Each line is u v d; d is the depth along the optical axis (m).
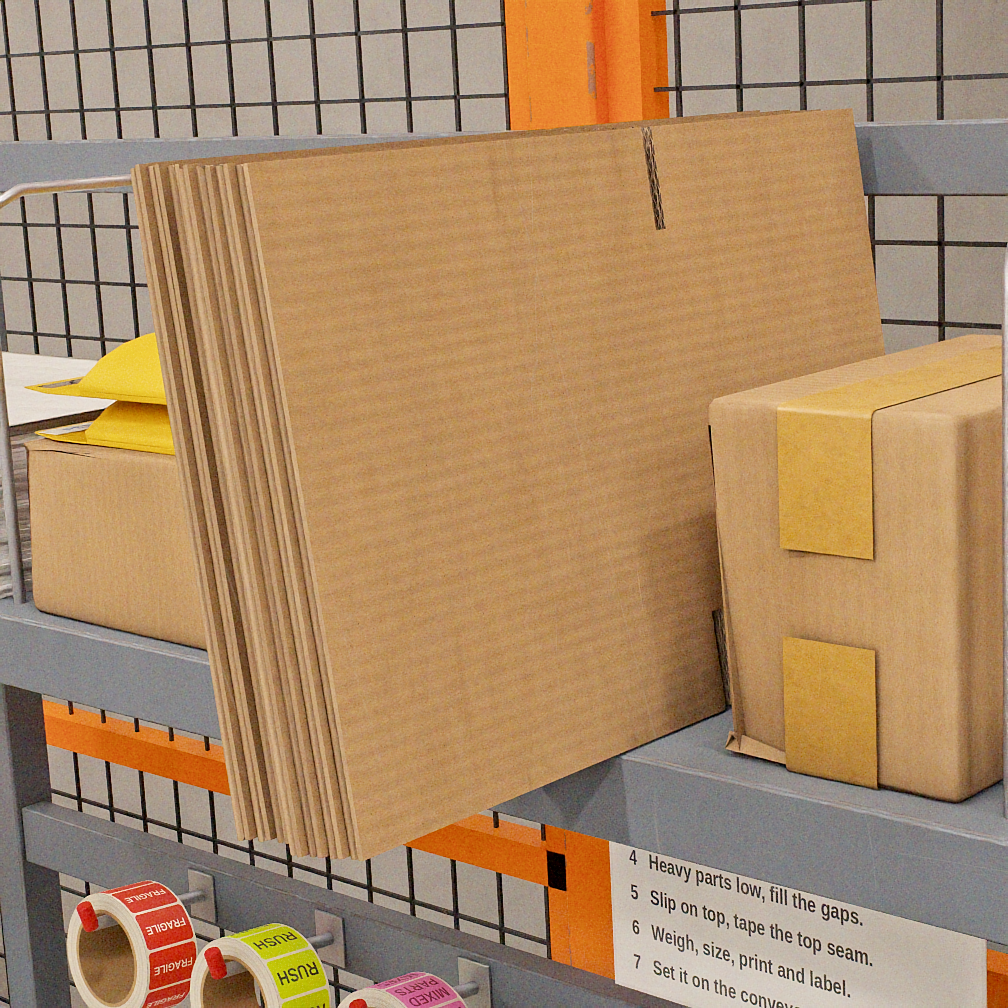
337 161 0.906
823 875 0.956
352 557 0.904
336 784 0.903
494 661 0.964
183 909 1.685
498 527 0.969
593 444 1.018
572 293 1.011
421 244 0.940
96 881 1.845
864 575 0.943
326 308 0.899
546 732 0.987
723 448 0.980
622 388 1.035
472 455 0.958
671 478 1.059
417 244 0.939
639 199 1.050
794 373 1.137
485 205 0.971
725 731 1.053
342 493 0.901
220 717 0.929
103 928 1.669
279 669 0.903
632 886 1.423
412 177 0.938
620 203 1.039
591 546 1.014
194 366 0.906
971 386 0.978
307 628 0.895
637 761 1.018
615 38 1.464
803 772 0.983
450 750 0.941
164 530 1.253
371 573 0.911
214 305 0.885
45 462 1.331
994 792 0.950
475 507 0.959
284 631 0.897
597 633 1.015
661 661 1.048
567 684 0.998
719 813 0.990
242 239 0.877
